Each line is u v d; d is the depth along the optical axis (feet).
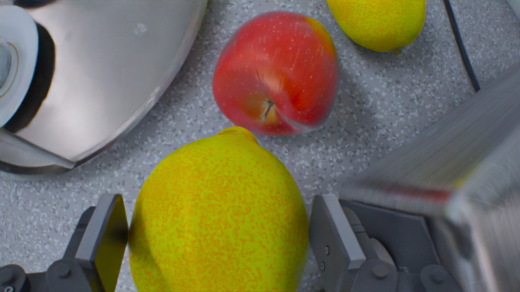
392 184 0.480
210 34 0.781
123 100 0.740
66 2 0.751
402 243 0.426
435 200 0.337
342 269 0.300
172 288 0.331
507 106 0.439
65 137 0.722
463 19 0.843
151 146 0.749
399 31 0.630
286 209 0.381
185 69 0.769
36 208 0.712
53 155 0.586
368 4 0.612
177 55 0.752
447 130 0.574
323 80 0.547
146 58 0.752
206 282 0.325
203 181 0.363
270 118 0.646
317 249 0.385
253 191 0.368
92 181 0.731
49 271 0.237
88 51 0.744
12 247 0.694
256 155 0.411
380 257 0.493
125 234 0.385
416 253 0.391
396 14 0.604
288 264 0.369
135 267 0.362
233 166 0.382
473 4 0.854
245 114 0.642
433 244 0.340
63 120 0.725
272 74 0.542
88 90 0.736
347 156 0.777
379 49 0.698
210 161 0.381
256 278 0.340
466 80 0.822
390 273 0.273
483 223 0.282
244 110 0.637
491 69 0.835
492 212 0.281
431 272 0.269
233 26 0.787
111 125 0.733
